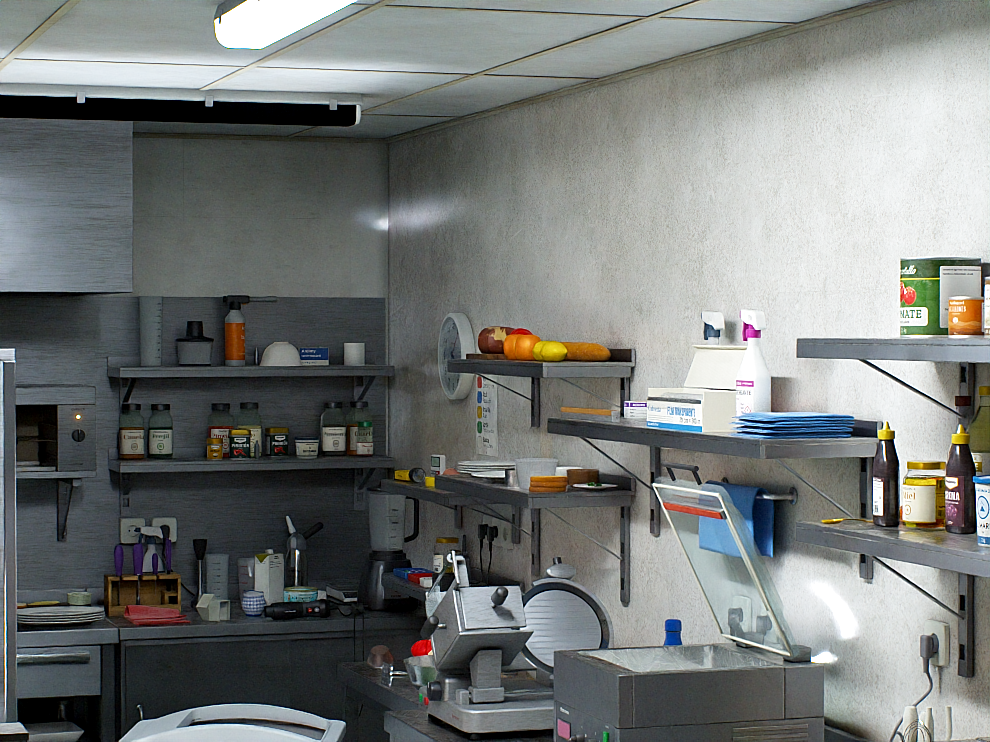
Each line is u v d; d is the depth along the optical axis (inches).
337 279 335.07
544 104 274.24
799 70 210.48
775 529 215.86
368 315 336.49
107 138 285.27
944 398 186.26
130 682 299.09
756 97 219.11
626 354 249.03
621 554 250.55
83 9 200.28
